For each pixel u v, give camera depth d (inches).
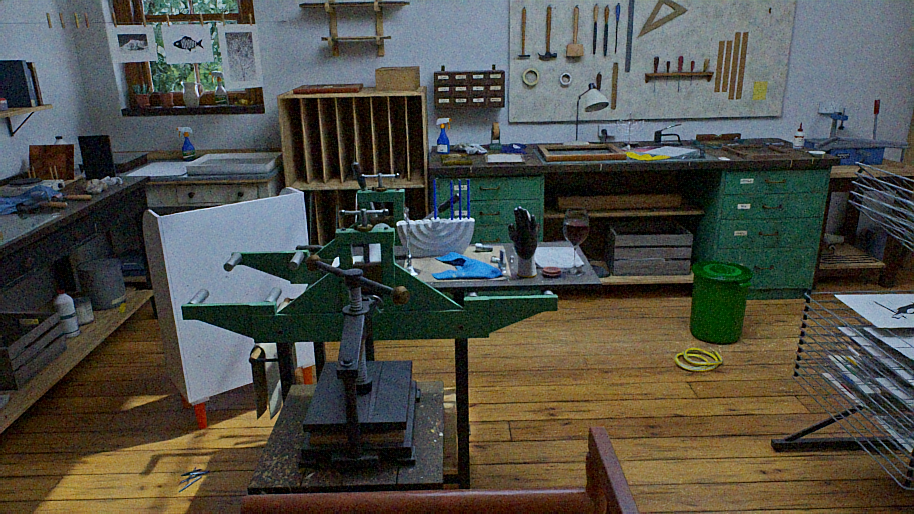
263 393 93.23
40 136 155.29
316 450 66.32
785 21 169.91
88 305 139.34
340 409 67.51
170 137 178.66
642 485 99.18
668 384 126.90
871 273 169.37
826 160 151.07
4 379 113.40
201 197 158.69
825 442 105.76
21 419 119.90
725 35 170.81
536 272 89.07
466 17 169.89
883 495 95.98
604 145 165.71
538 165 150.59
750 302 163.35
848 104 178.29
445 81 168.37
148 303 170.82
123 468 105.65
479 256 95.68
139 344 148.20
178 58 149.72
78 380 133.11
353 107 160.50
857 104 178.32
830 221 188.71
